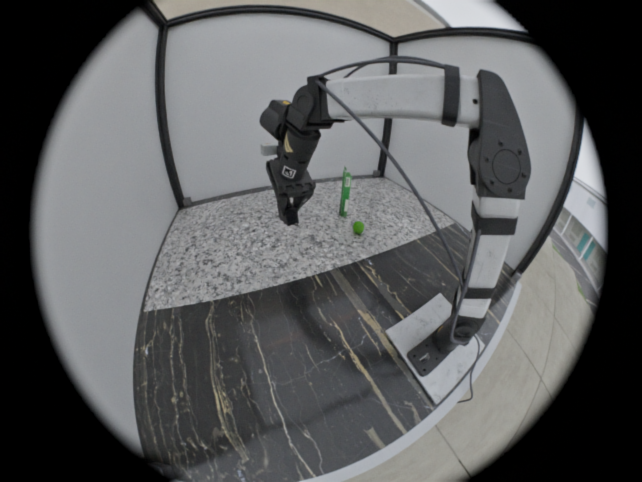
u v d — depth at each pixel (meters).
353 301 0.399
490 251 0.148
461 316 0.199
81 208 0.126
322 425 0.175
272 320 0.350
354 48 0.611
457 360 0.236
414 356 0.263
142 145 0.380
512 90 0.229
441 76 0.101
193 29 0.273
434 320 0.330
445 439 0.321
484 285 0.167
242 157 0.797
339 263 0.498
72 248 0.095
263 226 0.631
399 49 0.616
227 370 0.242
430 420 0.151
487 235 0.145
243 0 0.319
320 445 0.141
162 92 0.395
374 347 0.303
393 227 0.655
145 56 0.194
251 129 0.733
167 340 0.255
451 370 0.221
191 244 0.528
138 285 0.317
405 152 0.942
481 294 0.168
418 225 0.676
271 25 0.415
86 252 0.137
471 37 0.224
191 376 0.209
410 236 0.612
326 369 0.268
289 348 0.301
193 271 0.434
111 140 0.203
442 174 0.749
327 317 0.364
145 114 0.353
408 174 0.974
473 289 0.175
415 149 0.865
